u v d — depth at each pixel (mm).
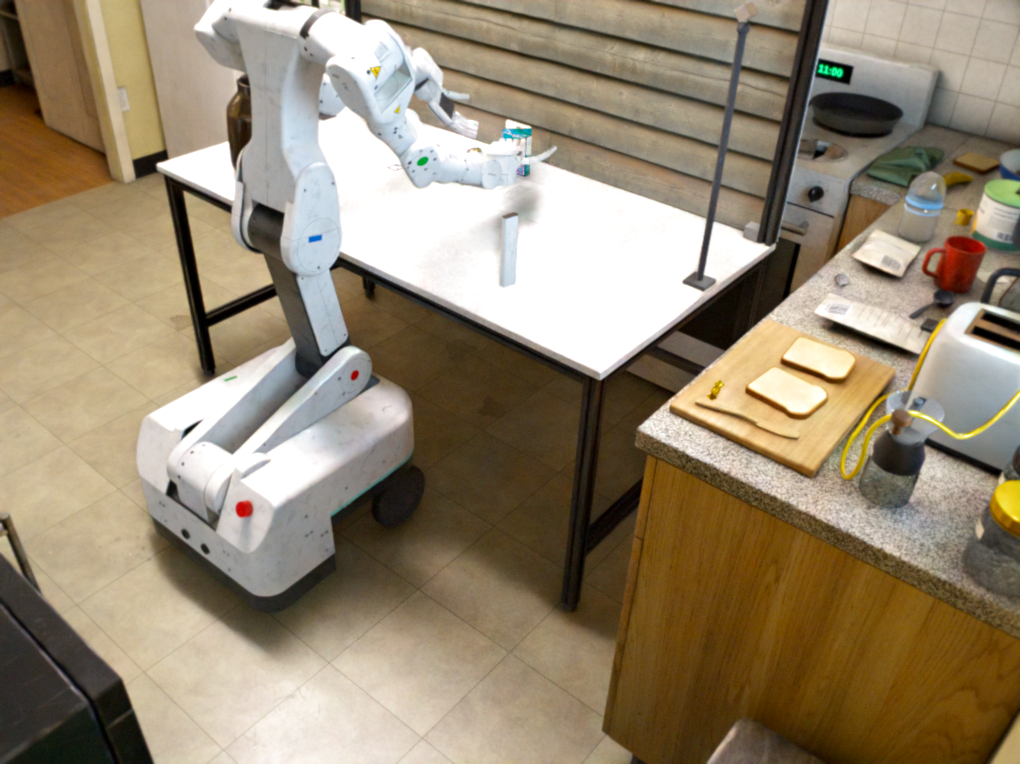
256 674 2057
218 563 2165
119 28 3995
